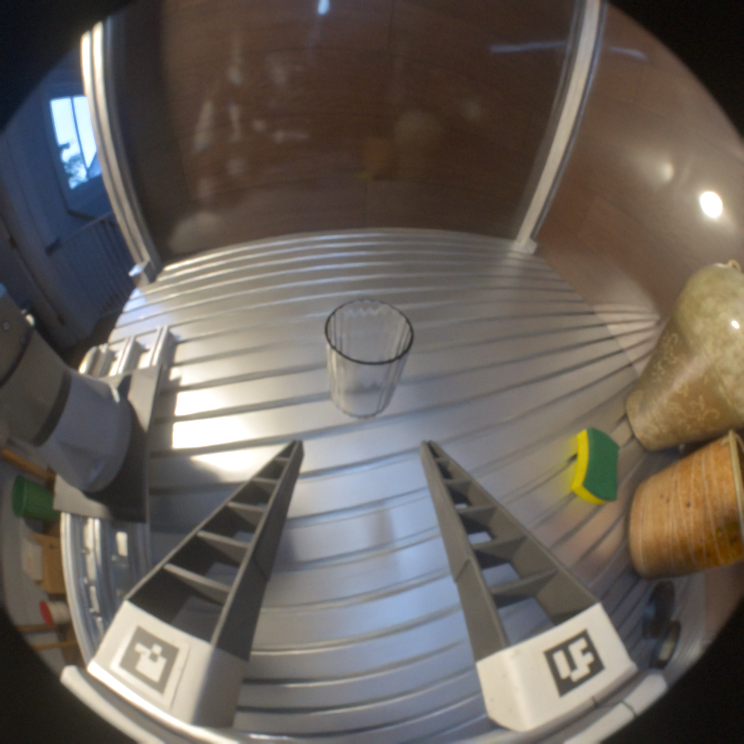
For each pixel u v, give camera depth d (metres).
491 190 0.463
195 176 0.293
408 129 0.327
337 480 0.209
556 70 0.160
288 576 0.153
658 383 0.196
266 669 0.091
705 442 0.158
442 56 0.190
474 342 0.333
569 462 0.240
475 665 0.104
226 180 0.326
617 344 0.385
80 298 0.978
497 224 0.552
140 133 0.169
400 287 0.378
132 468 0.156
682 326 0.145
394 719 0.063
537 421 0.259
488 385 0.284
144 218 0.304
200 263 0.396
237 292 0.345
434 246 0.483
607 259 0.366
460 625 0.131
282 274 0.385
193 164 0.273
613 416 0.271
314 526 0.183
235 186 0.343
